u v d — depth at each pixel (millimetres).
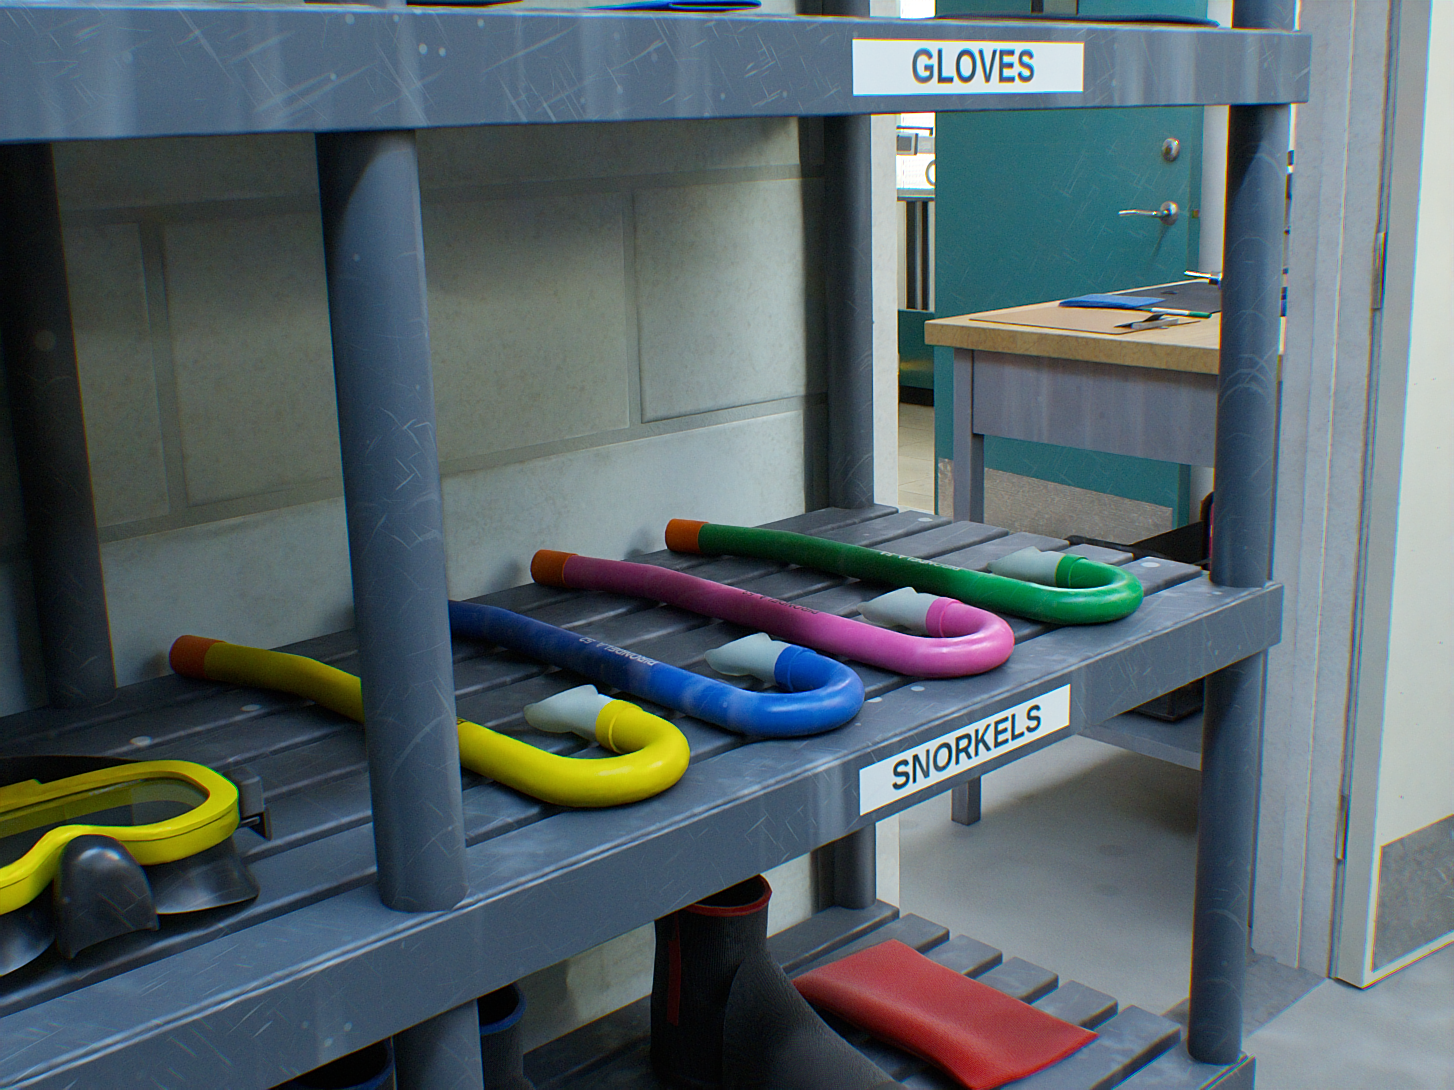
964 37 916
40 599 1040
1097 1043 1380
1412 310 2195
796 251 1487
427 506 732
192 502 1134
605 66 753
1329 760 2413
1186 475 4415
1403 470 2250
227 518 1155
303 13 650
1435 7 2106
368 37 671
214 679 1099
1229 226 1194
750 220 1443
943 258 5005
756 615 1158
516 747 901
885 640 1073
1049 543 1389
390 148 690
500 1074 1130
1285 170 1179
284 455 1176
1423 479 2282
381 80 678
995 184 4776
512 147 1265
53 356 1005
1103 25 1008
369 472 720
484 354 1279
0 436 1039
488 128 1248
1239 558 1239
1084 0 4395
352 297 702
